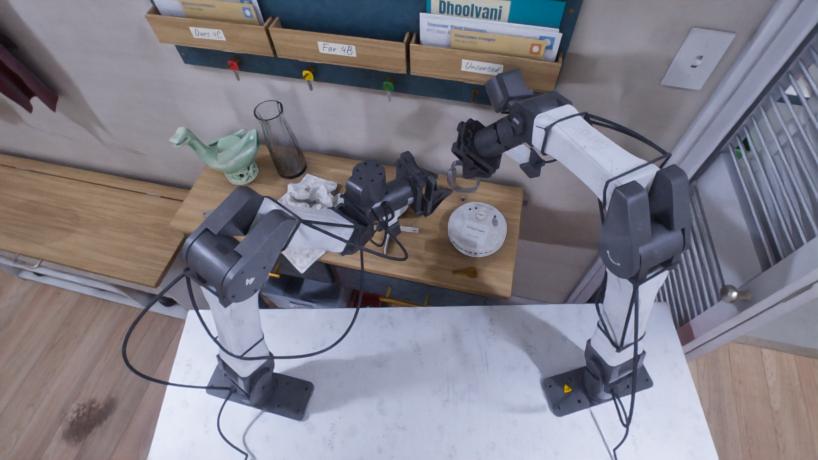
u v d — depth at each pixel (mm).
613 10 676
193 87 1069
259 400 749
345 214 750
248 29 813
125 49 1009
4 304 1787
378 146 1095
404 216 1029
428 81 869
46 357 1659
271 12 816
